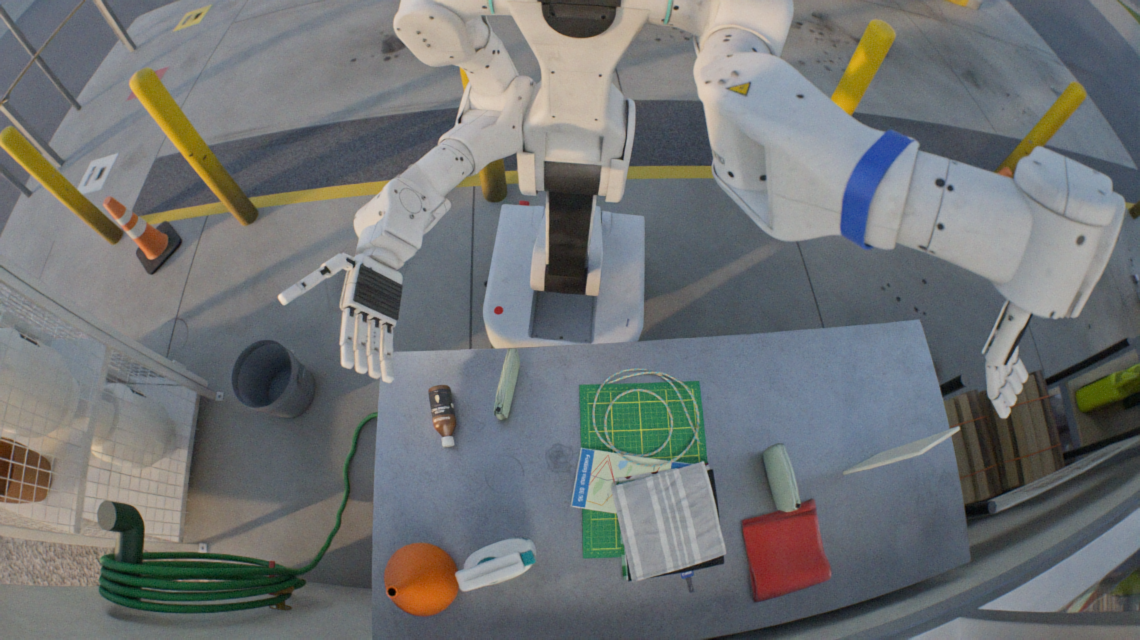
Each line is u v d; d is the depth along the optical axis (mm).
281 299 519
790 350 844
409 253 665
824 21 2862
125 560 639
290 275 2073
